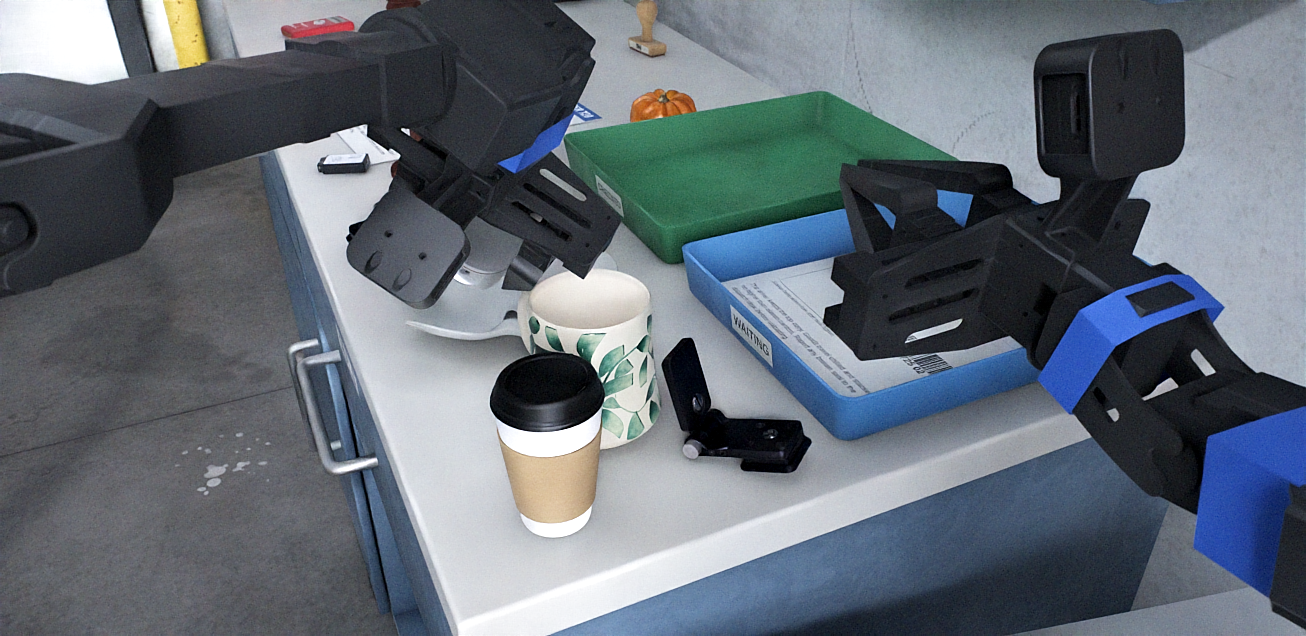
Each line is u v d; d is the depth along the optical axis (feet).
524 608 1.851
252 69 1.062
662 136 3.661
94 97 0.826
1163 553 3.204
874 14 3.915
